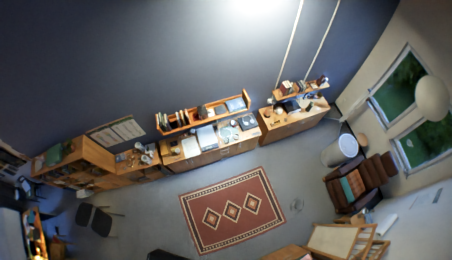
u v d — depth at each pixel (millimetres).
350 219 2152
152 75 1529
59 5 551
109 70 1256
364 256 1048
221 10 1188
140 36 1131
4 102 666
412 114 1805
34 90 900
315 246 2097
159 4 968
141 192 2950
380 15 1513
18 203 2084
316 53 2021
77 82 1164
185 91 1908
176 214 2797
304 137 3506
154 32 1155
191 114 2265
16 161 1598
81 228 2438
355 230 1480
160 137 2575
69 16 672
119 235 2510
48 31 636
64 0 550
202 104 2237
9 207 1584
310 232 2612
